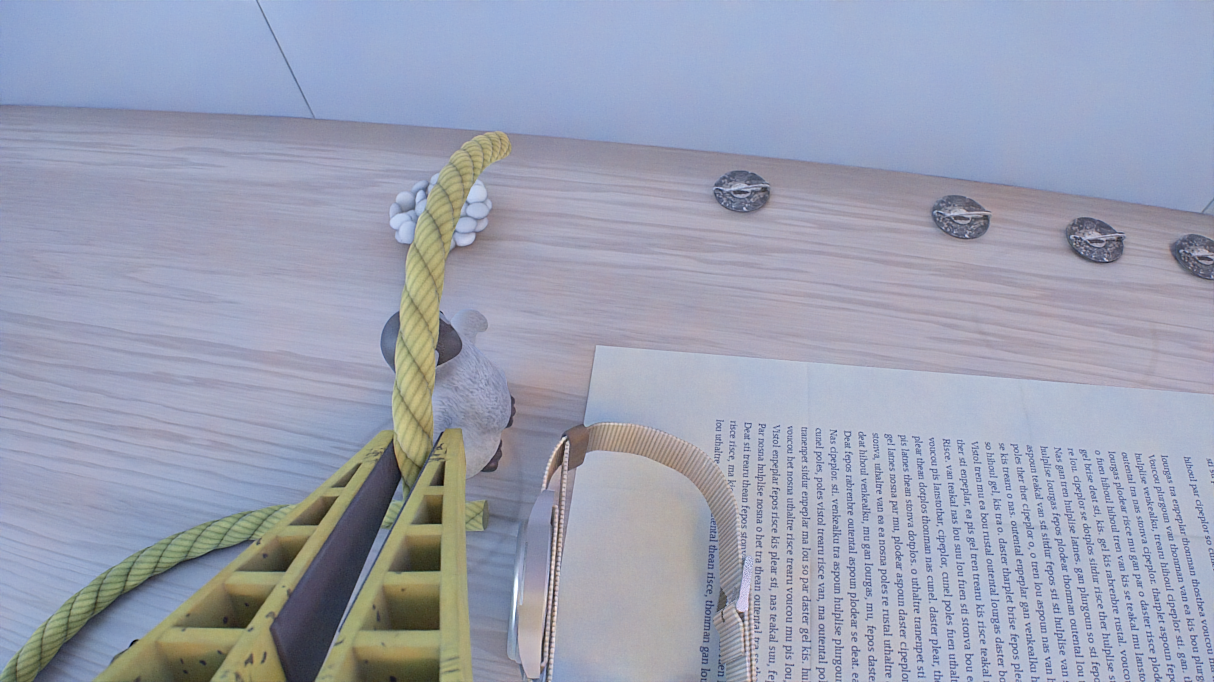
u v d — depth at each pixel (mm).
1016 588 195
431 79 295
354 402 243
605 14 253
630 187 290
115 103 344
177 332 264
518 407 238
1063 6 213
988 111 254
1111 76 229
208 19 287
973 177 282
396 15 270
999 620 191
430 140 313
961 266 259
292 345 257
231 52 301
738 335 248
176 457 235
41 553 218
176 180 311
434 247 166
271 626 103
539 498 183
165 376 253
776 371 239
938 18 227
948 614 193
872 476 217
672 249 271
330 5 271
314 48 292
